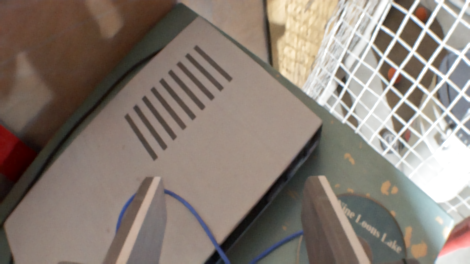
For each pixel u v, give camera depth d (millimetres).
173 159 306
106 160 321
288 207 314
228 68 343
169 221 279
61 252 283
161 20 471
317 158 330
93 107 415
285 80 381
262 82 327
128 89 358
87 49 409
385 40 1348
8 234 302
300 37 908
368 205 296
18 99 365
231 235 274
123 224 94
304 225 124
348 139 333
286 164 284
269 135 299
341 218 98
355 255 81
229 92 329
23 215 310
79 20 376
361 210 296
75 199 307
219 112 320
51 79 390
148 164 309
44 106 403
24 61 342
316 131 297
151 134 324
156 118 331
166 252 267
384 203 295
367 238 283
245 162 292
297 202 314
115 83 426
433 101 796
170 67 360
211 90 334
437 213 277
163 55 370
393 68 1206
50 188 319
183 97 337
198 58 357
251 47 780
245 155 295
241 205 274
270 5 698
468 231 436
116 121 341
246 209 272
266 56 870
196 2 531
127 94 355
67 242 286
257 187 279
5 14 287
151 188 116
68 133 404
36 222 303
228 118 315
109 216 292
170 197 290
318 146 336
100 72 446
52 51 367
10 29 301
